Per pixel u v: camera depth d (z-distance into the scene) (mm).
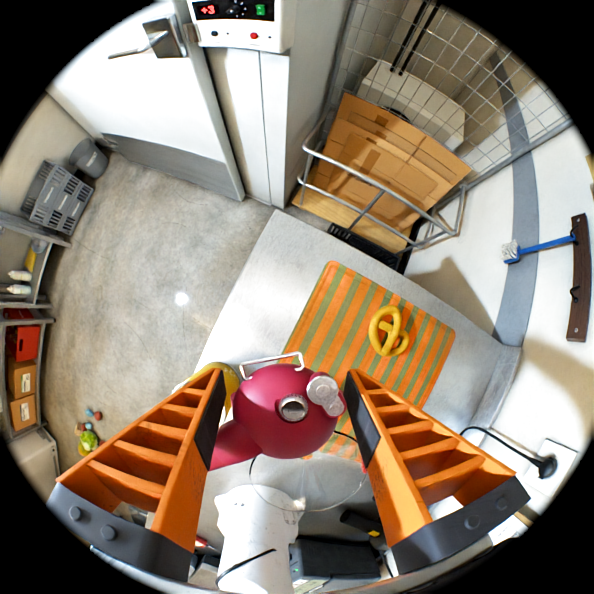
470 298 605
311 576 215
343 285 368
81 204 1127
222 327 356
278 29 214
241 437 84
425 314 376
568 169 233
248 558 171
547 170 322
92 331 1167
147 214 1227
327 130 1167
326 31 329
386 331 370
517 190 466
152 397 1185
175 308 1221
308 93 558
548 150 303
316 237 372
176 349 1211
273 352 360
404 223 1157
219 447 83
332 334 364
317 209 1234
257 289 362
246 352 357
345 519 324
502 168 562
